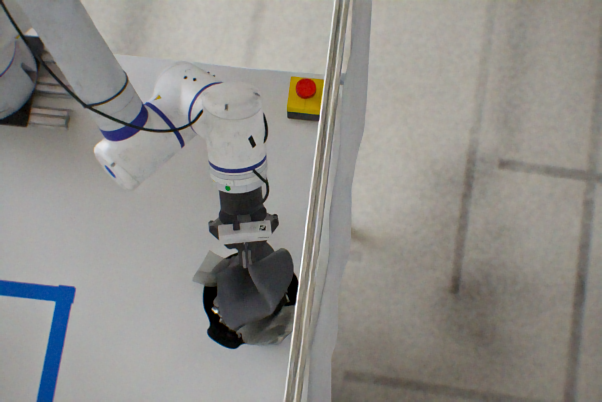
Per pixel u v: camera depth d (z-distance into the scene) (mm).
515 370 3557
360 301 3628
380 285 3642
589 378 3547
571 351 3573
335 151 2944
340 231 2545
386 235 3690
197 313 2823
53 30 2356
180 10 3935
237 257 2777
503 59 3867
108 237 2883
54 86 2972
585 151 3767
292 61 3874
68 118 2963
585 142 3776
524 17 3912
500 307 3617
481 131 3792
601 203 3714
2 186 2926
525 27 3901
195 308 2827
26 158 2948
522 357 3569
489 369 3559
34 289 2845
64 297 2838
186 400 2760
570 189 3729
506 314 3610
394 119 3808
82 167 2939
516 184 3736
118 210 2904
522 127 3794
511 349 3577
